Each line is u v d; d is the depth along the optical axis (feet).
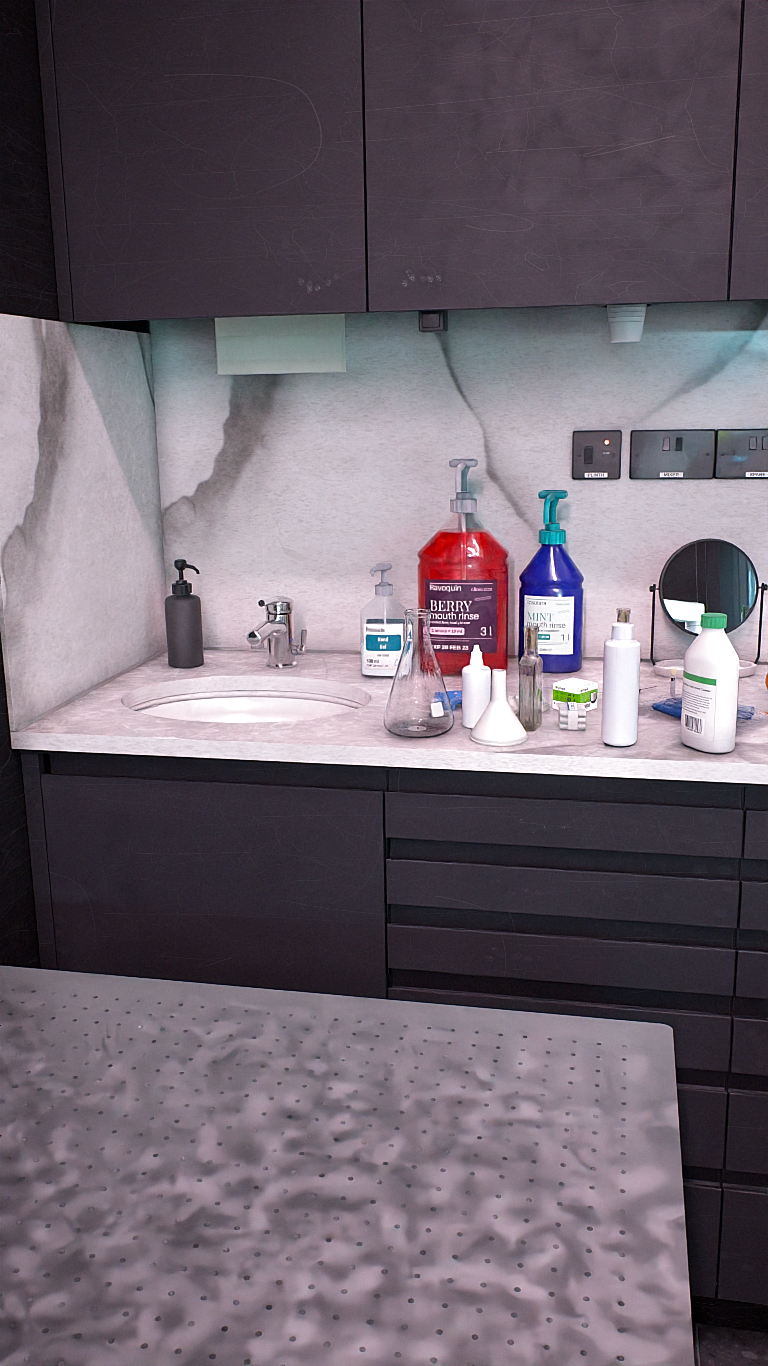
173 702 6.738
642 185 5.356
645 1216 3.042
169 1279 2.849
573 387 6.726
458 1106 3.530
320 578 7.298
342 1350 2.627
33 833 5.904
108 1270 2.882
